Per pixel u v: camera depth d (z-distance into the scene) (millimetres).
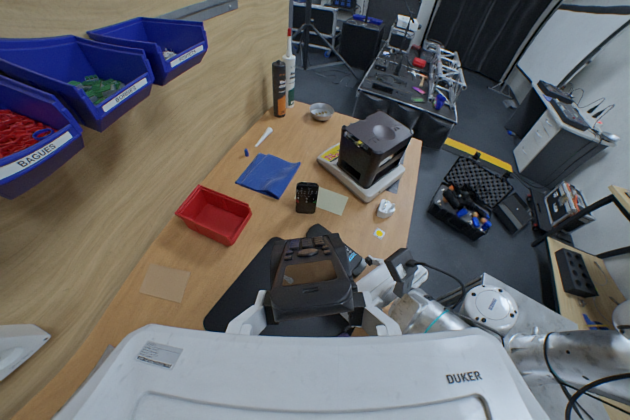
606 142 1665
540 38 2650
